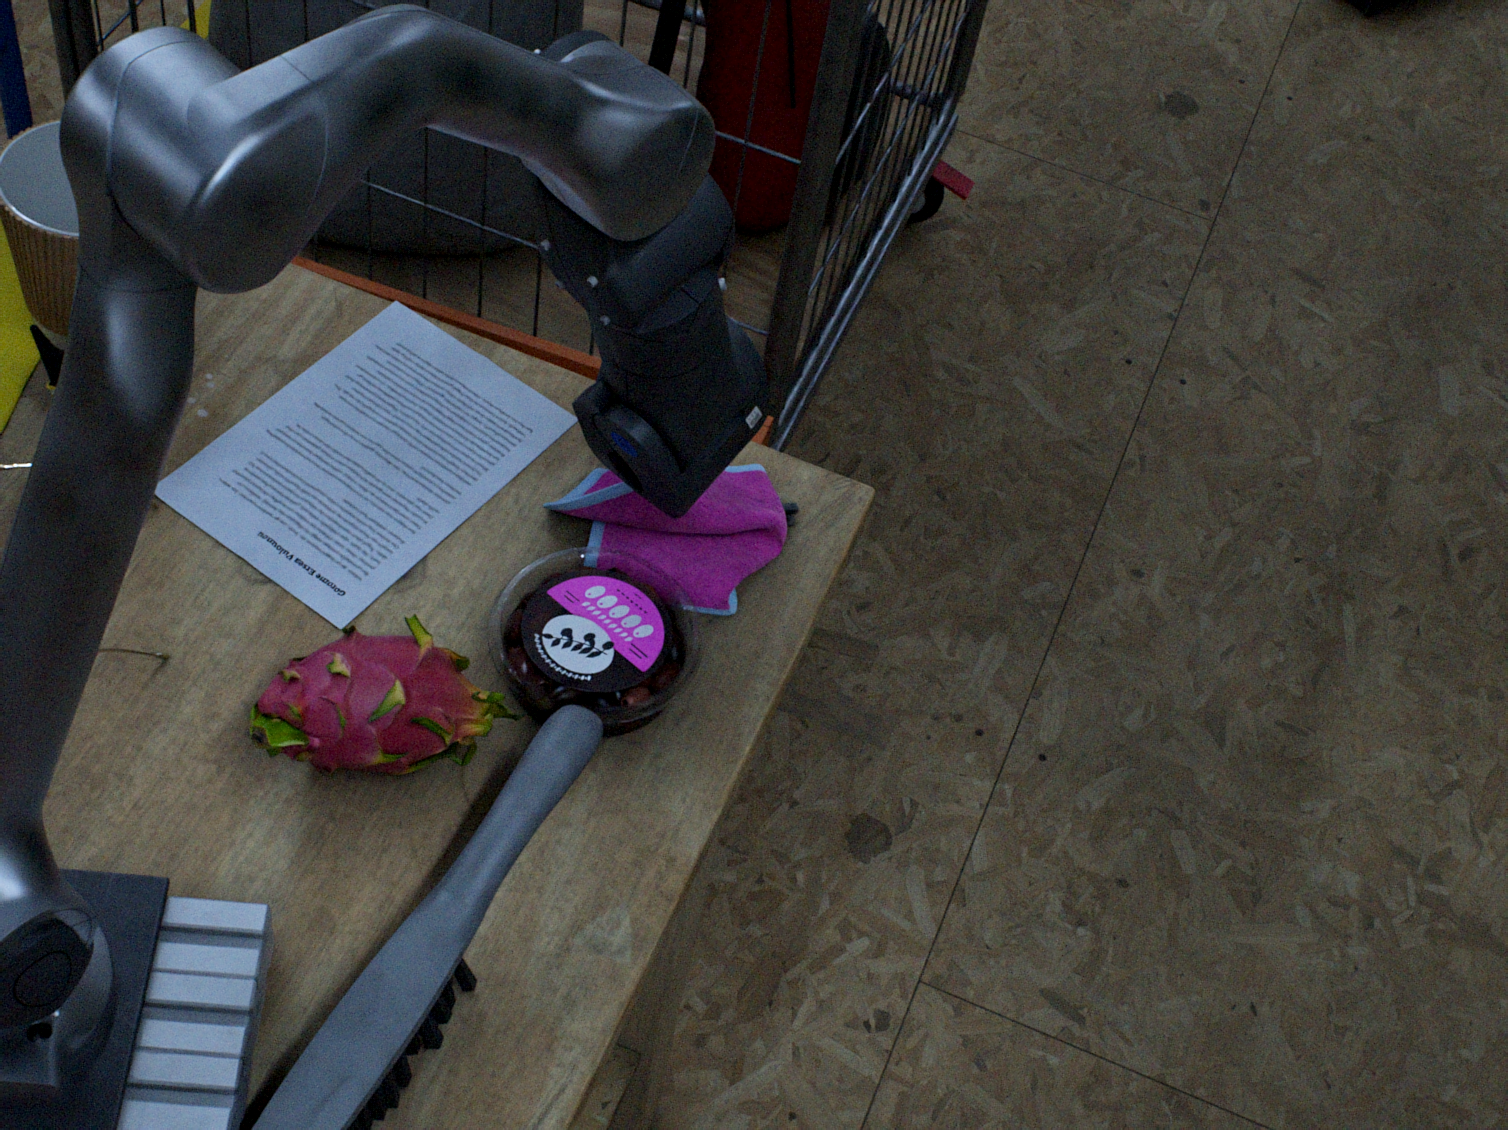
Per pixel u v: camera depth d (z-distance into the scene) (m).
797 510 1.260
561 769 1.049
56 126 1.230
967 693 2.286
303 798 1.107
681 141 0.874
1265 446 2.561
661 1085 1.904
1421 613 2.428
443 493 1.240
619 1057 1.729
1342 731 2.313
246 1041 0.982
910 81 2.904
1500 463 2.588
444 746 1.094
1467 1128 2.040
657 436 1.073
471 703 1.103
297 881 1.077
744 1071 1.991
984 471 2.484
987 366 2.589
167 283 0.747
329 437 1.256
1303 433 2.581
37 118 2.663
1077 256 2.728
